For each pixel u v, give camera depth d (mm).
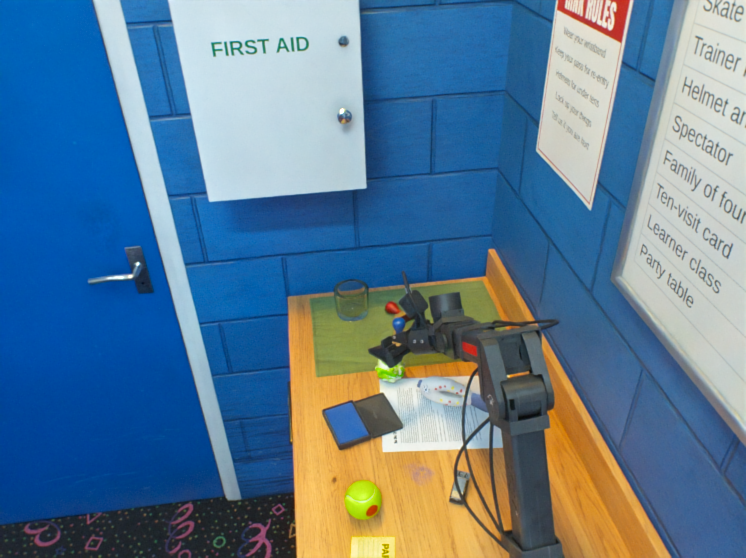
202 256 1641
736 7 682
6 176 1468
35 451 1982
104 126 1432
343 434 1265
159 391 1907
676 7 774
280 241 1646
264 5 1177
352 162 1382
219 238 1617
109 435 1985
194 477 2149
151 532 2125
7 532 2143
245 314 1765
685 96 788
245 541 2085
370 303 1656
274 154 1347
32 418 1902
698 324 808
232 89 1258
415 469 1204
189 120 1434
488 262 1704
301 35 1217
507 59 1450
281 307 1768
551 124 1233
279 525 2131
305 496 1161
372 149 1532
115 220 1568
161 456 2069
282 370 1903
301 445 1263
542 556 892
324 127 1328
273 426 2035
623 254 975
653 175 878
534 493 889
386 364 1247
